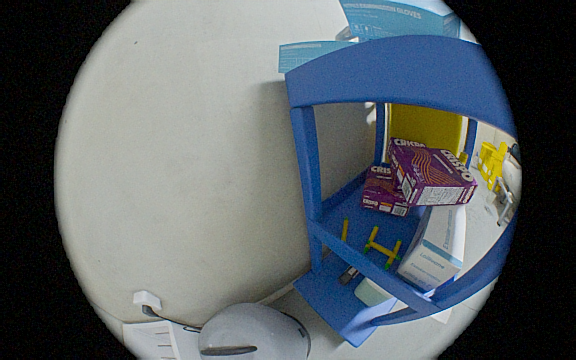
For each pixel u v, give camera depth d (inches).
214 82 6.82
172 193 7.44
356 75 4.02
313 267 19.71
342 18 9.35
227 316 8.39
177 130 6.57
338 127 15.00
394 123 16.20
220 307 13.76
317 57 4.91
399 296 5.22
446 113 8.07
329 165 16.15
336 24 9.43
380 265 8.52
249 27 6.01
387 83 3.21
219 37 5.40
